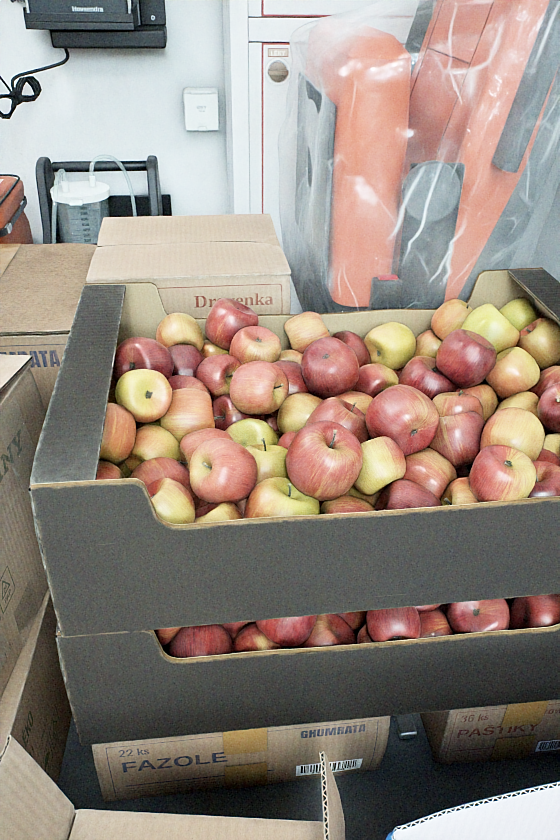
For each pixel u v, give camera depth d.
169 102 1.453
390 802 0.800
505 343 0.825
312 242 0.980
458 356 0.771
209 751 0.762
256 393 0.735
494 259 0.939
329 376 0.751
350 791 0.810
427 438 0.678
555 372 0.796
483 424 0.703
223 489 0.606
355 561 0.611
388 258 0.955
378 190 0.892
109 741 0.720
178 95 1.447
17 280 1.053
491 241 0.925
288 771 0.804
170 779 0.784
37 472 0.541
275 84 1.191
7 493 0.686
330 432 0.619
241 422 0.739
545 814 0.547
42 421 0.763
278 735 0.761
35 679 0.733
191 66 1.420
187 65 1.418
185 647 0.688
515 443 0.653
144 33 1.283
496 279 0.913
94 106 1.441
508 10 0.826
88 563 0.573
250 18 1.133
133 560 0.577
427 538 0.606
